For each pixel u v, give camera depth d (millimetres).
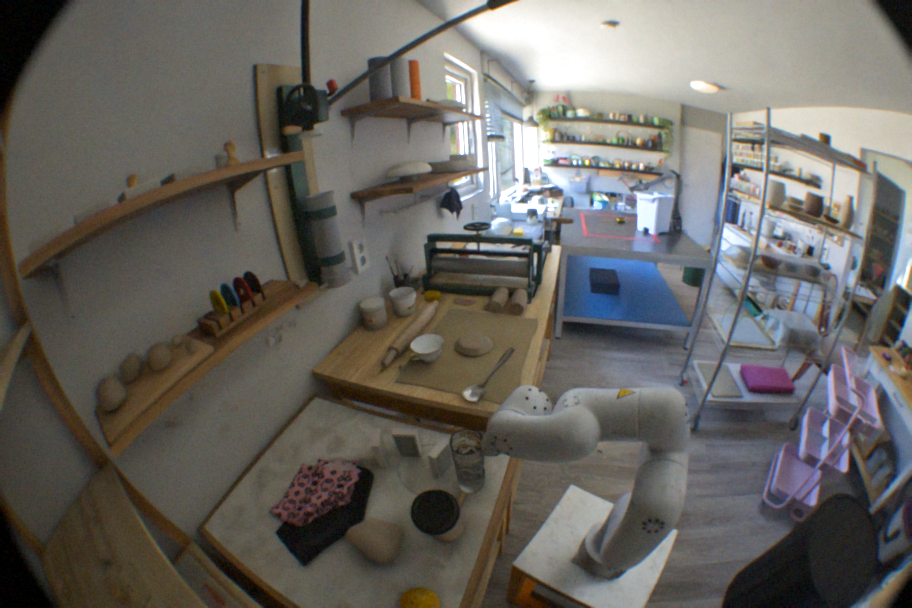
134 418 300
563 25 1527
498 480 697
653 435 363
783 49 758
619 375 2114
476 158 2571
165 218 458
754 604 453
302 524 564
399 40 1141
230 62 478
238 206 655
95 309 311
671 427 349
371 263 1289
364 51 953
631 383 2026
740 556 811
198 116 461
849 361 1058
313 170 871
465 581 478
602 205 4438
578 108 4016
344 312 1153
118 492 235
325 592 432
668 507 305
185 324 546
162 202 356
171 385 384
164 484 439
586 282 2963
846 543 270
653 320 2282
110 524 176
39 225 141
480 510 628
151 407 333
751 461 1254
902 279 1185
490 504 640
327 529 564
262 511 585
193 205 525
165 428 475
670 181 4076
